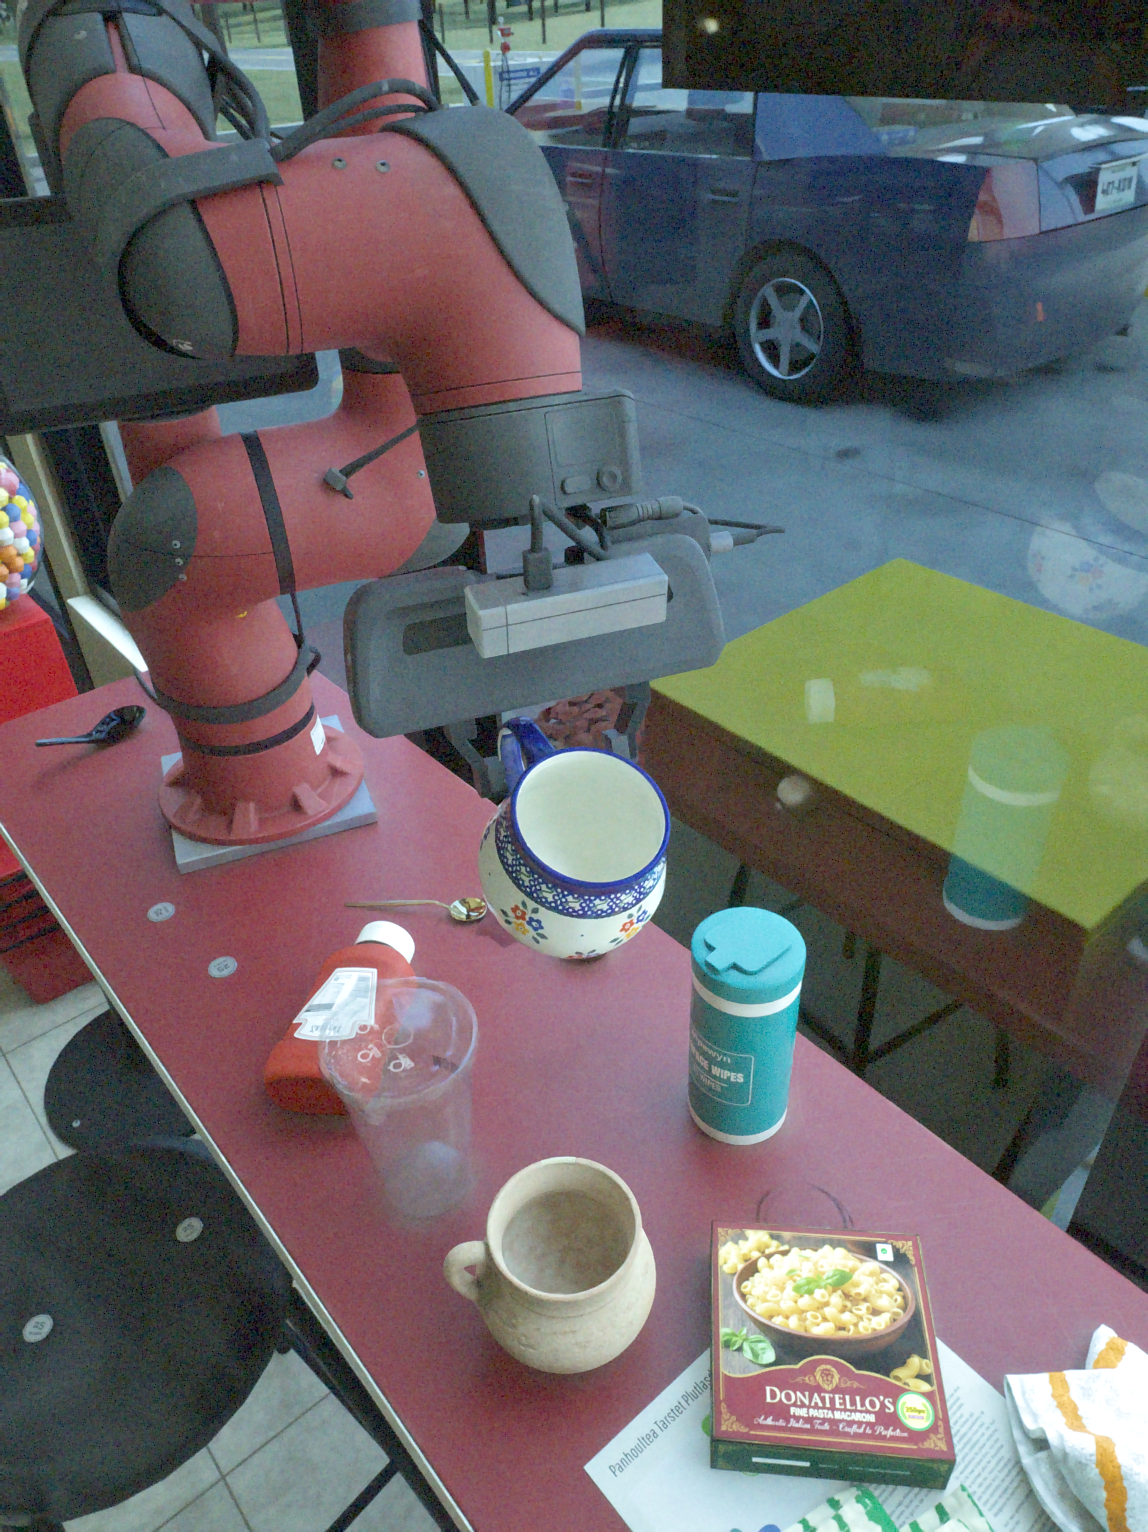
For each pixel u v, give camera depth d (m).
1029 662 1.145
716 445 4.566
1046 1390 0.617
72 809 1.141
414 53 0.743
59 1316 0.964
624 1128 0.795
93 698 1.322
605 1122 0.799
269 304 0.458
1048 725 1.050
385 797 1.134
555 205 0.489
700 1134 0.788
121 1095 1.920
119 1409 0.899
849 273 4.430
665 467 4.385
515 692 0.553
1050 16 0.506
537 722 1.781
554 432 0.505
